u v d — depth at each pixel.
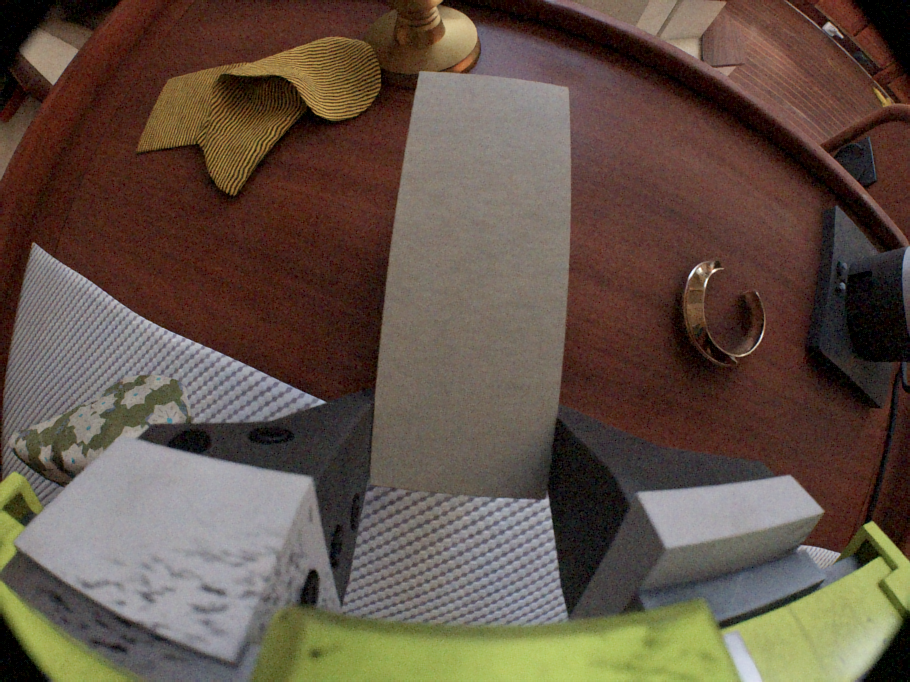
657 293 0.214
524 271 0.091
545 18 0.211
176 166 0.216
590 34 0.211
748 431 0.211
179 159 0.217
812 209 0.217
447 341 0.091
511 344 0.091
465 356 0.091
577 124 0.217
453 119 0.093
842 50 0.992
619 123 0.217
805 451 0.211
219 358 0.210
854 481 0.209
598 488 0.061
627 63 0.219
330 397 0.212
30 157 0.183
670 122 0.218
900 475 0.206
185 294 0.213
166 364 0.210
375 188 0.215
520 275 0.091
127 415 0.171
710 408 0.212
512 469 0.090
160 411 0.183
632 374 0.212
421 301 0.091
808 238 0.216
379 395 0.090
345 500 0.065
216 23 0.221
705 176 0.217
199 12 0.222
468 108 0.093
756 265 0.215
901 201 0.252
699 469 0.057
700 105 0.219
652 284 0.214
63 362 0.209
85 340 0.210
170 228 0.215
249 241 0.214
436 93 0.093
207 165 0.207
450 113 0.093
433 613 0.205
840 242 0.200
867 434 0.211
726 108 0.215
